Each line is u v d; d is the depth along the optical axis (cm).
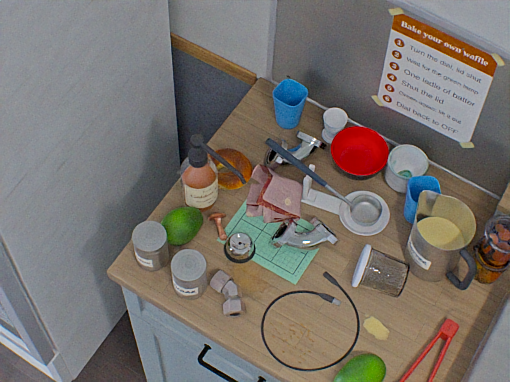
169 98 204.2
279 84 174.9
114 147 189.7
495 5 136.0
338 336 156.2
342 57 168.4
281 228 165.0
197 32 190.4
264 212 166.6
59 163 169.7
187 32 192.5
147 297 159.8
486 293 161.6
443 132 167.9
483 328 157.6
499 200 173.2
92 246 205.0
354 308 158.8
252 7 172.8
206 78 202.8
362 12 155.3
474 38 143.5
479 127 160.7
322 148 173.4
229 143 178.7
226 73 196.4
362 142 177.3
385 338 156.2
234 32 182.7
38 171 163.4
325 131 180.0
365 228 168.3
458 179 175.7
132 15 167.1
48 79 150.5
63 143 167.3
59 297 201.3
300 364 153.0
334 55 169.3
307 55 174.2
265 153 177.6
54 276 193.1
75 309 214.0
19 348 234.4
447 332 153.9
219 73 198.0
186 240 161.7
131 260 163.4
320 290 161.2
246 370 167.7
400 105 169.3
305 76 179.9
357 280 156.2
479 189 174.0
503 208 157.4
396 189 171.1
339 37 164.3
